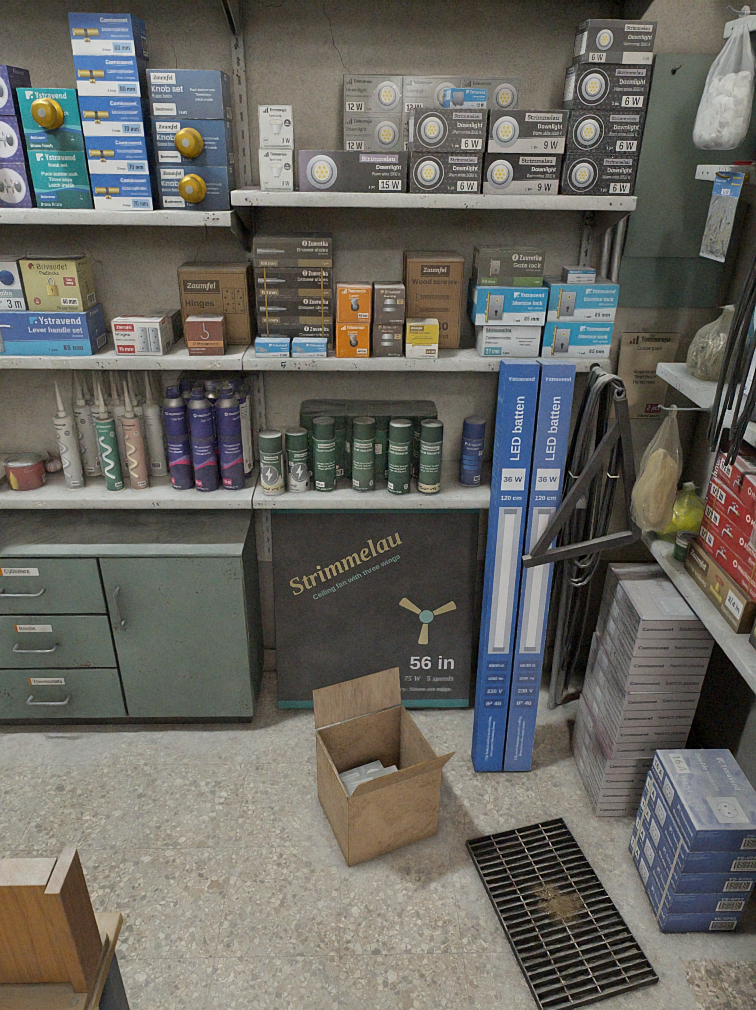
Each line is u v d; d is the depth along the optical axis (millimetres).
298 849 1963
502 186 1657
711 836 1608
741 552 1505
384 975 1667
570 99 1598
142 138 1593
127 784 2154
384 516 2224
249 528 2177
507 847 1965
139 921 1775
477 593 2504
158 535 2113
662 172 1879
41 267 1715
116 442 1961
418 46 1755
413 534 2245
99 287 1996
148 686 2243
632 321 2080
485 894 1852
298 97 1798
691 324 2089
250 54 1754
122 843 1973
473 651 2609
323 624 2333
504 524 1907
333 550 2254
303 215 1925
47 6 1698
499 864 1920
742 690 1968
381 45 1752
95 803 2091
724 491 1566
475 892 1857
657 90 1792
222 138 1619
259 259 1773
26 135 1605
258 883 1871
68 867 840
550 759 2265
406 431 1926
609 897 1827
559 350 1840
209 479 1993
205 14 1714
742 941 1751
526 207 1652
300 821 2045
